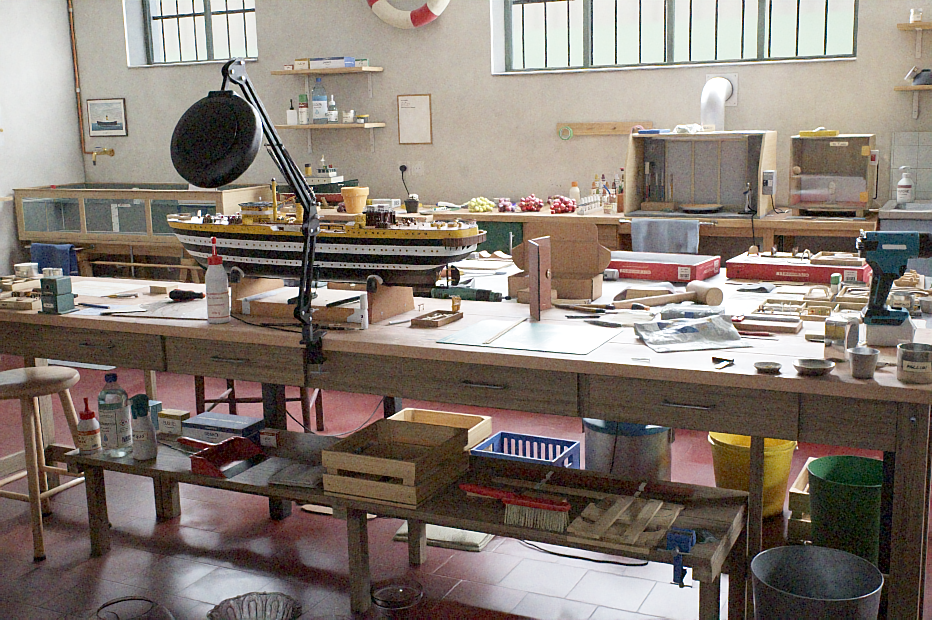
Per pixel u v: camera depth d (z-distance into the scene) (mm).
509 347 2287
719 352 2202
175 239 5792
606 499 2547
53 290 2826
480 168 5564
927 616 2651
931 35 4517
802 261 3213
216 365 2663
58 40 6554
